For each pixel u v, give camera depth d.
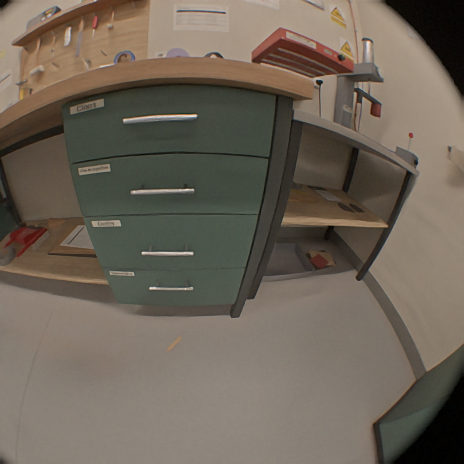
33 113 0.241
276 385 0.504
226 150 0.370
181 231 0.491
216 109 0.316
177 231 0.491
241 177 0.409
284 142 0.355
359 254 0.979
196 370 0.581
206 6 0.416
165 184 0.412
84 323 0.702
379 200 0.771
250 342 0.678
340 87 0.612
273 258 1.122
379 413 0.218
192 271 0.584
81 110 0.286
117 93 0.279
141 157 0.370
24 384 0.354
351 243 1.069
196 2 0.396
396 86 0.336
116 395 0.460
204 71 0.232
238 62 0.219
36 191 0.995
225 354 0.638
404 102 0.341
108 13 0.369
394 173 0.608
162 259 0.548
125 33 0.489
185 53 0.282
